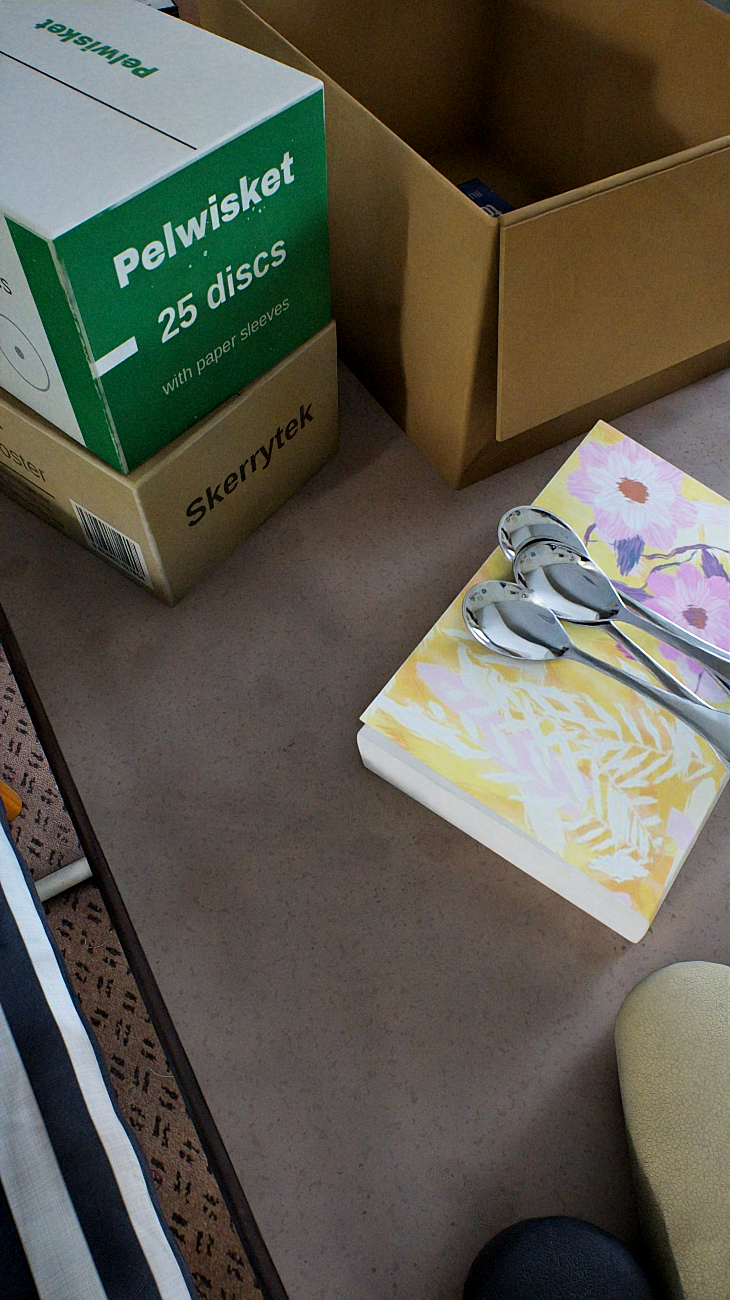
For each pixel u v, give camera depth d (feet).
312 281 1.228
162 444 1.175
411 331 1.397
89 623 1.370
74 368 1.033
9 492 1.480
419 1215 0.963
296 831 1.195
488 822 1.124
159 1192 2.985
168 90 1.018
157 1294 0.783
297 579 1.417
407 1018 1.071
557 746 1.137
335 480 1.529
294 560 1.437
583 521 1.311
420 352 1.402
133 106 0.999
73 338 0.982
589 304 1.251
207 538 1.355
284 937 1.121
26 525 1.472
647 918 1.043
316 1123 1.010
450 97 1.944
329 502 1.502
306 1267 0.938
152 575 1.330
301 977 1.095
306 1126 1.008
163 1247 0.826
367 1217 0.962
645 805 1.110
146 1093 3.145
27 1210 0.804
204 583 1.411
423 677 1.170
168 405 1.141
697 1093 0.918
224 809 1.211
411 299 1.352
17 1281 0.775
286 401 1.333
